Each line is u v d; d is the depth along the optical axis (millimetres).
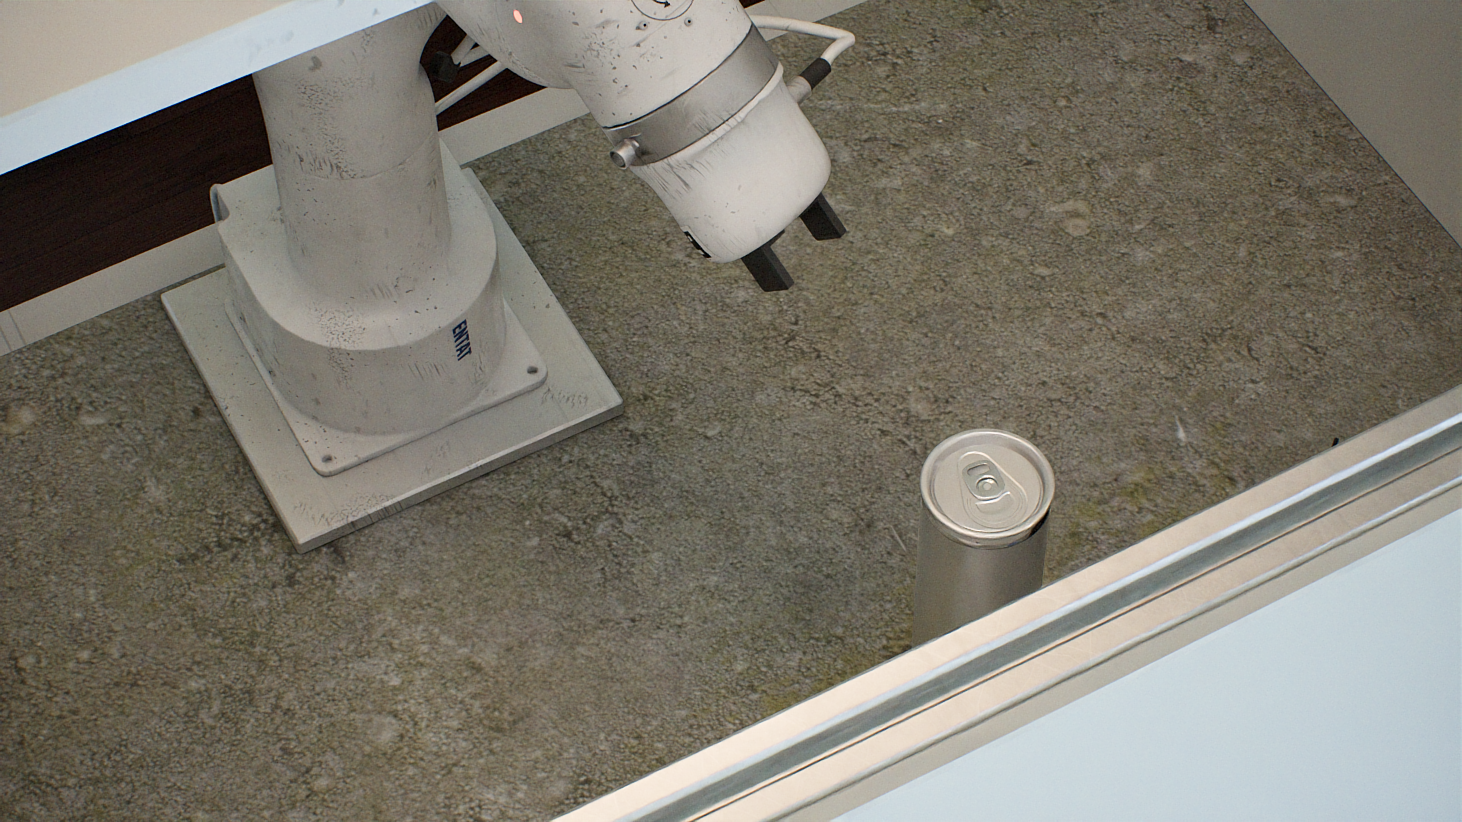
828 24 1769
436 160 1495
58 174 2786
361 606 1538
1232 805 652
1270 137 1715
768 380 1618
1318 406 1604
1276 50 1754
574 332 1624
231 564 1554
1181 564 602
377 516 1564
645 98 1292
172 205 2761
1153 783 623
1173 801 635
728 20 1299
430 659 1519
